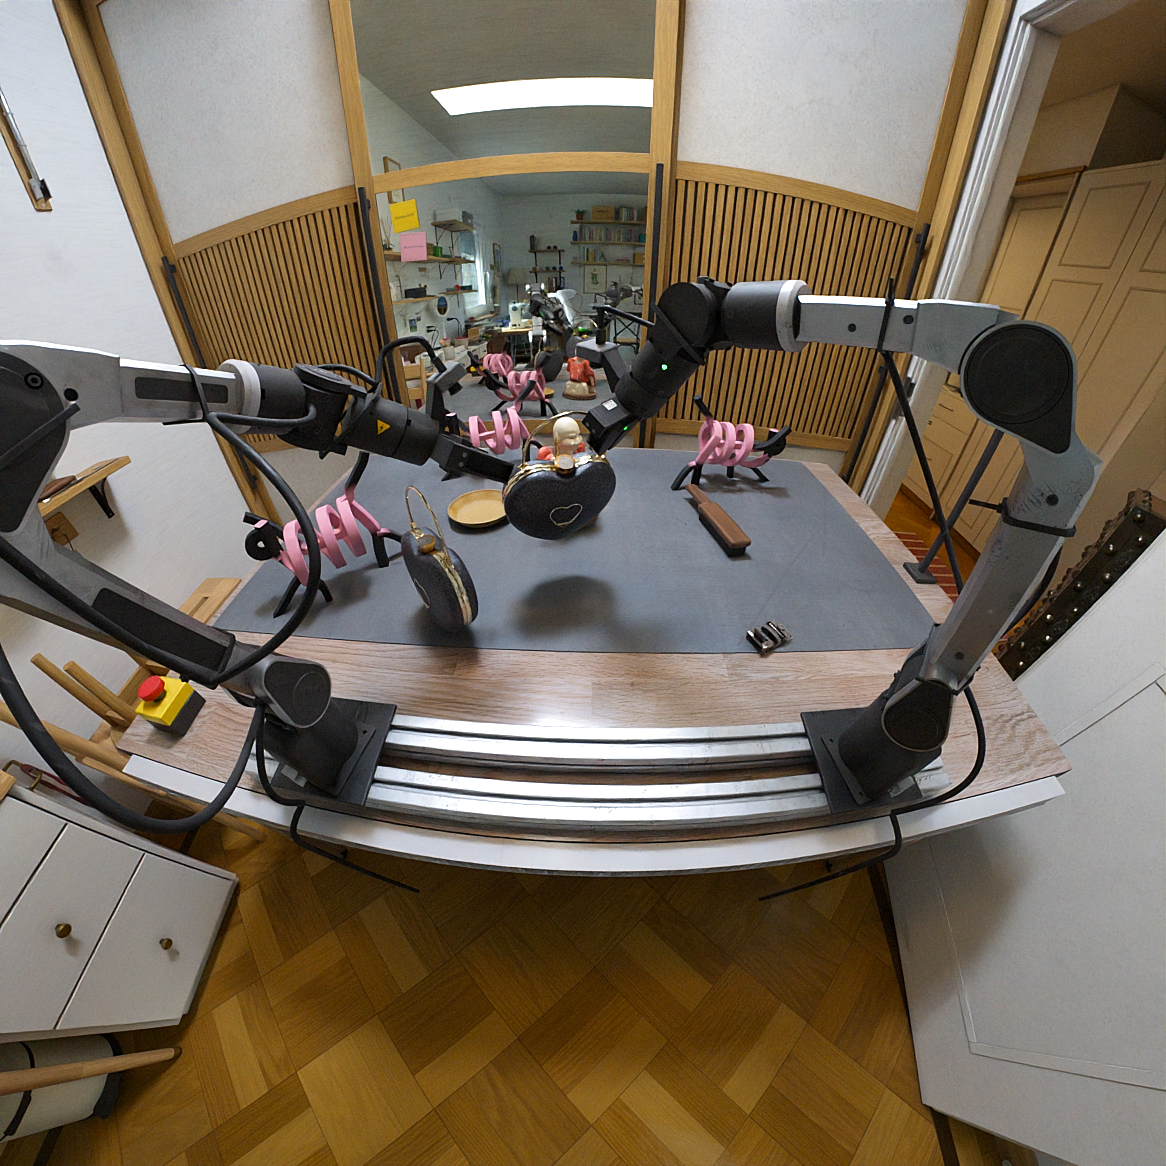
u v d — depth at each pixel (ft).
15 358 0.261
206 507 3.724
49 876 1.115
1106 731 1.225
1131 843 0.958
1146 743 1.011
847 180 2.160
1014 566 0.613
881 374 3.205
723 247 2.703
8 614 1.663
